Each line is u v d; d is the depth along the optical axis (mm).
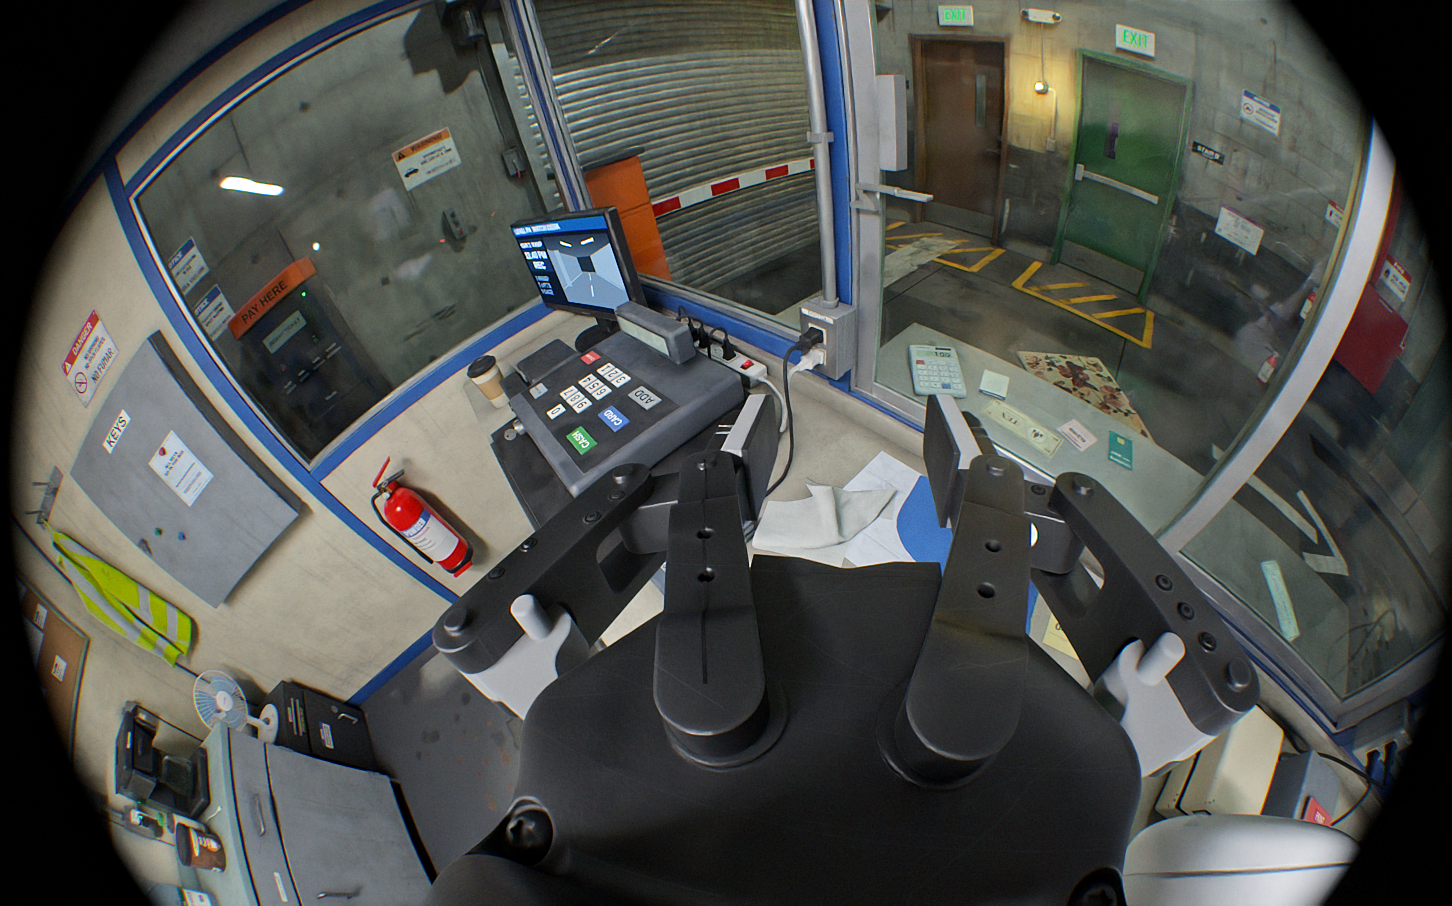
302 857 385
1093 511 59
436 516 1197
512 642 62
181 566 494
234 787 336
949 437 89
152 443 357
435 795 1053
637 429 587
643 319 645
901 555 572
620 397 647
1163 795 234
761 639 53
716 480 85
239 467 628
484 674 58
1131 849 53
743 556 59
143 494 348
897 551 577
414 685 1384
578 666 53
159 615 419
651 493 92
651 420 595
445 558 1239
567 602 74
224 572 641
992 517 57
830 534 581
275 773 524
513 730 1240
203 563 569
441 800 1042
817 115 388
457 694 1354
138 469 322
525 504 625
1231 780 151
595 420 619
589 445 579
